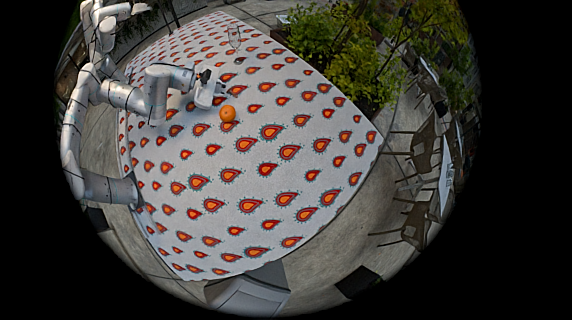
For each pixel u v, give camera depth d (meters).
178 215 0.261
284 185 0.366
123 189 0.176
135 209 0.184
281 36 1.386
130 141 0.381
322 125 0.484
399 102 1.451
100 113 1.081
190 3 2.921
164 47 0.801
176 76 0.383
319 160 0.411
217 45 0.755
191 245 0.190
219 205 0.315
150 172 0.330
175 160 0.382
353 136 0.456
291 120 0.494
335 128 0.477
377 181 0.867
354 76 0.893
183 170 0.366
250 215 0.305
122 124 0.420
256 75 0.612
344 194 0.332
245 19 2.538
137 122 0.443
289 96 0.553
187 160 0.390
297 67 0.652
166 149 0.399
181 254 0.141
